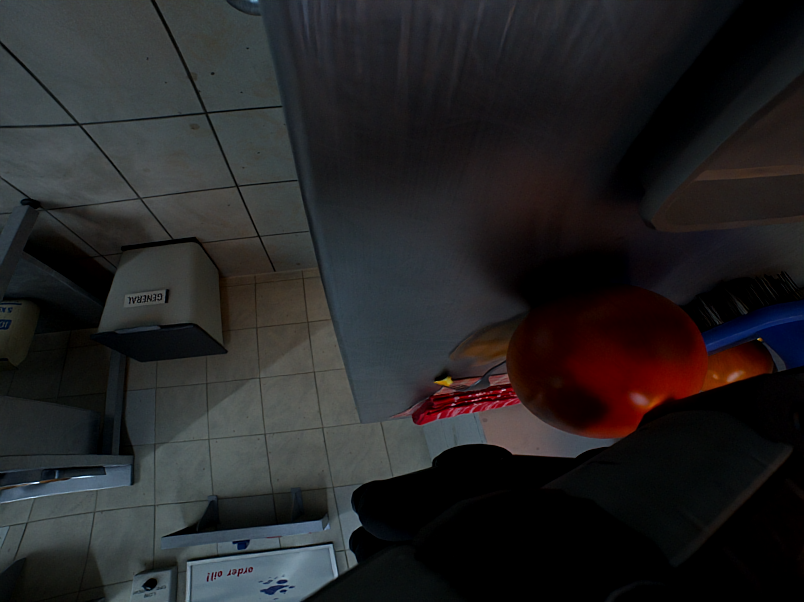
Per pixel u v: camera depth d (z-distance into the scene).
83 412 1.094
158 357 1.300
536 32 0.051
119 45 0.652
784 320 0.164
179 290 1.167
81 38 0.634
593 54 0.055
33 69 0.670
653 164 0.075
